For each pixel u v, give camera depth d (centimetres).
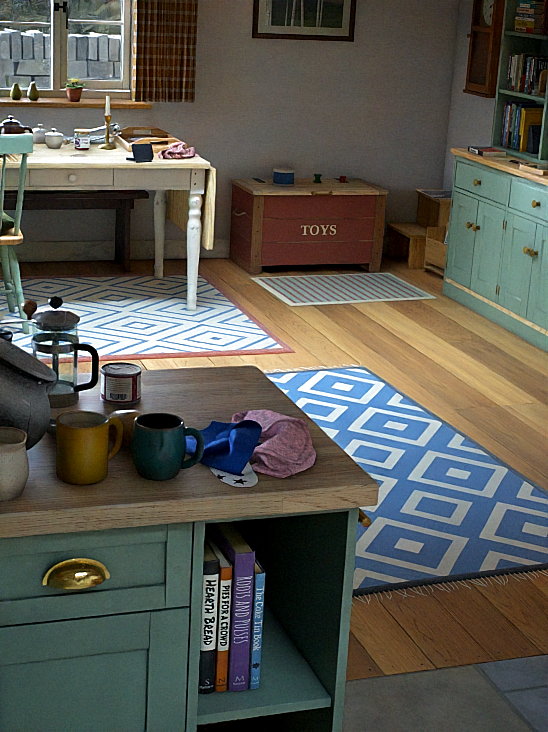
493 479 459.0
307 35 755.4
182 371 260.5
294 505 205.5
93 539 199.6
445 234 768.8
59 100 730.7
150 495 199.8
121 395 238.4
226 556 221.7
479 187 674.9
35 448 216.1
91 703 209.0
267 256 741.7
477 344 627.2
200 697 221.9
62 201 721.4
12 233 597.3
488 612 364.3
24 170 578.4
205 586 216.7
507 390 560.1
